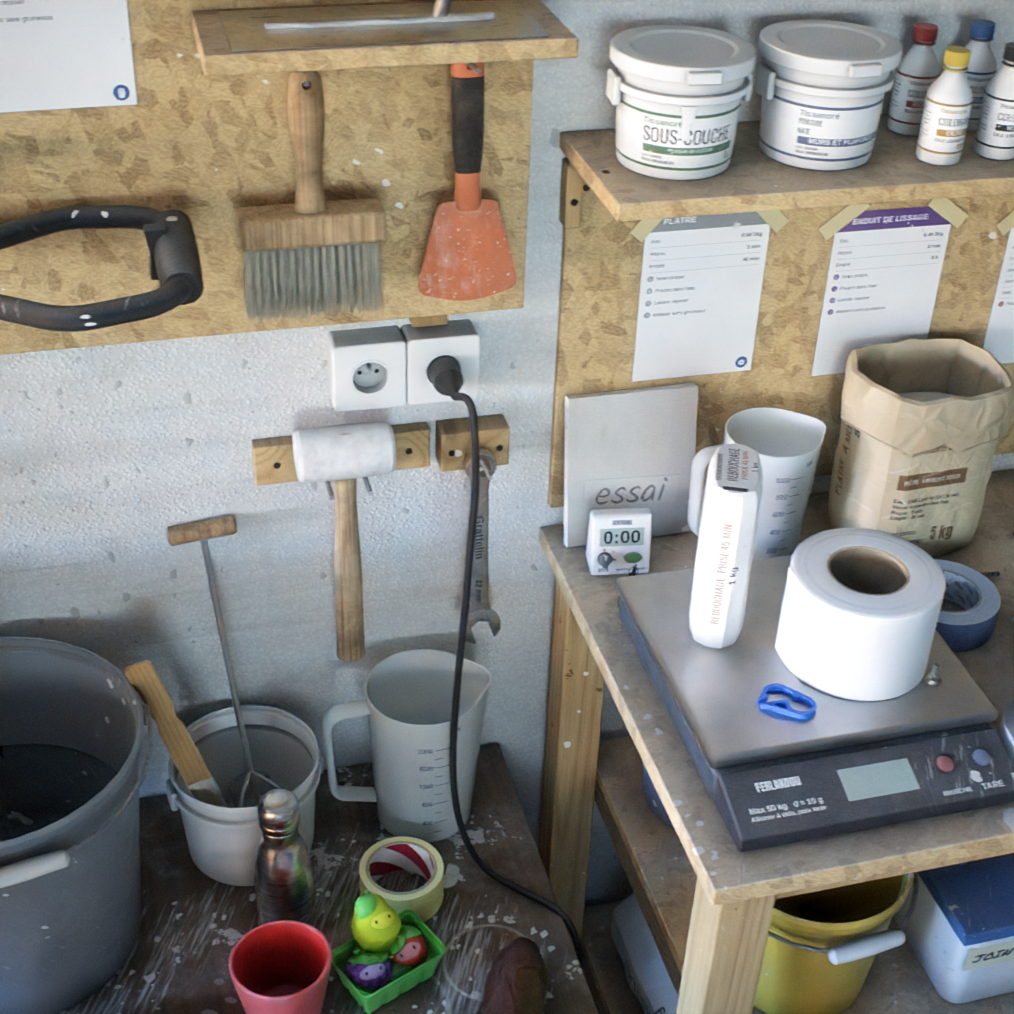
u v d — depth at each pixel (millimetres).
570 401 1712
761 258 1685
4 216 1415
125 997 1651
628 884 2260
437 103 1464
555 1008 1660
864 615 1429
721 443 1818
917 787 1427
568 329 1673
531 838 1872
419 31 1316
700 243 1654
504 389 1711
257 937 1622
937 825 1432
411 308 1582
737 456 1494
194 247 1321
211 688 1844
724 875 1371
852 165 1485
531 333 1679
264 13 1348
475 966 1705
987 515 1882
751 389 1785
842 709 1474
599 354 1702
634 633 1616
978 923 1596
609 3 1488
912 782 1430
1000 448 1941
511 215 1551
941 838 1418
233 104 1412
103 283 1478
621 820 1916
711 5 1517
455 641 1902
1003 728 1490
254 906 1766
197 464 1662
